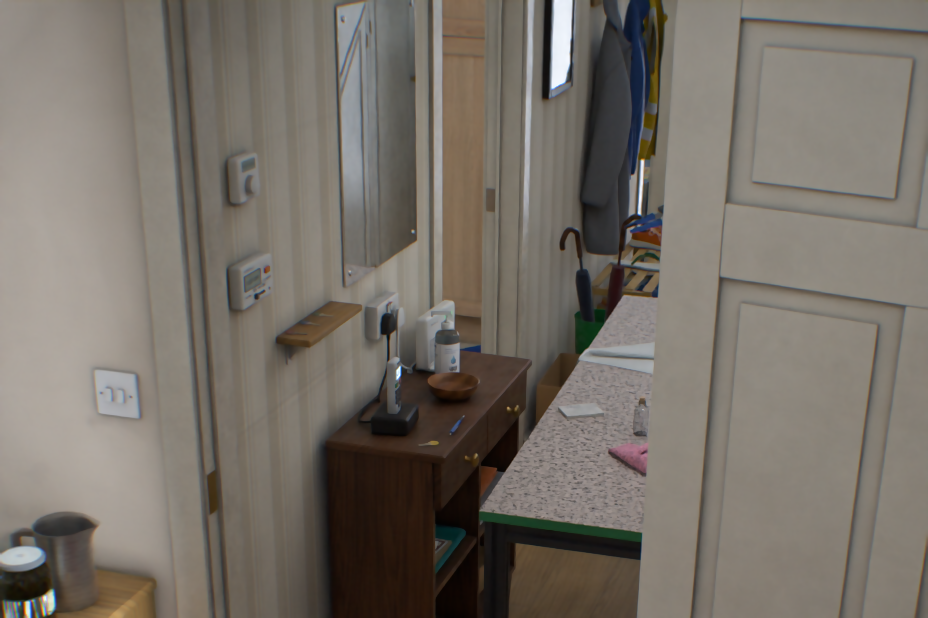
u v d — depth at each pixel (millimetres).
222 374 2538
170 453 2515
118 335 2467
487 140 4754
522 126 4707
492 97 4691
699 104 1973
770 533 2168
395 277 3751
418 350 3800
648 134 6369
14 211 2429
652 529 2257
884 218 1923
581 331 5597
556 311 5529
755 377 2086
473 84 6057
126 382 2490
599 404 3764
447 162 6226
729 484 2170
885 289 1948
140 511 2603
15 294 2495
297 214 3109
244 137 2821
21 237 2445
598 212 5727
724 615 2258
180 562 2604
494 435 3740
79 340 2495
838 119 1898
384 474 3376
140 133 2287
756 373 2083
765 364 2072
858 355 2003
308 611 3481
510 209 4825
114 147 2327
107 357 2492
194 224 2368
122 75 2272
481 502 3886
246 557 3094
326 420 3426
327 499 3501
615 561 4565
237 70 2756
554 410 3713
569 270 5646
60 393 2551
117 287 2430
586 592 4365
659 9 6227
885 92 1858
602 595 4350
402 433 3404
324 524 3504
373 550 3469
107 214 2380
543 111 4950
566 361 5579
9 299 2503
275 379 3114
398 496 3389
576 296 5827
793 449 2100
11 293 2496
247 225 2885
